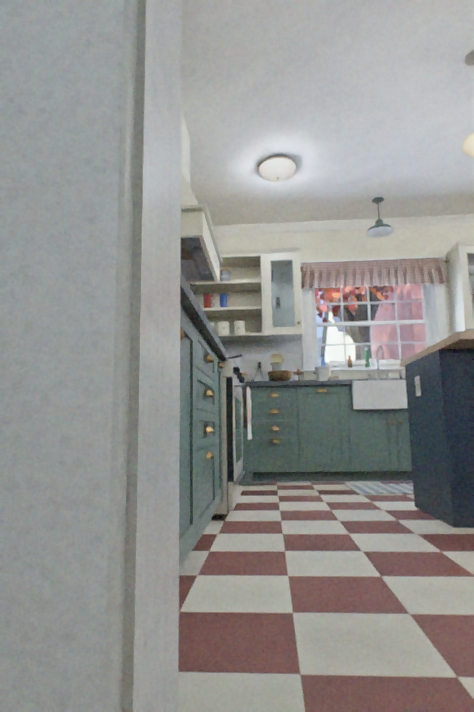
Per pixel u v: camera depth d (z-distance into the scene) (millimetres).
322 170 3964
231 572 1544
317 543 1915
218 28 2545
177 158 400
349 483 3962
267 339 4750
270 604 1257
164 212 342
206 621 1152
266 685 861
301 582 1433
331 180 4126
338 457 4032
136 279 274
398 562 1629
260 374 4778
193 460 1555
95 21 282
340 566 1592
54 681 225
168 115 366
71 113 273
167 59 368
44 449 243
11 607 231
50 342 252
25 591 232
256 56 2741
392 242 4909
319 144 3600
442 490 2301
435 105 3182
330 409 4100
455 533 2056
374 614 1180
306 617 1167
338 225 4942
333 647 1006
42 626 229
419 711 775
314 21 2511
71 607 230
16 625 230
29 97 276
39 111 275
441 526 2204
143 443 270
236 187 4220
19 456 243
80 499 237
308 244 4969
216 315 4831
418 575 1483
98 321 252
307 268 4843
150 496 283
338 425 4074
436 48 2703
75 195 264
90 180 265
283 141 3555
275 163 3748
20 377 250
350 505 2840
